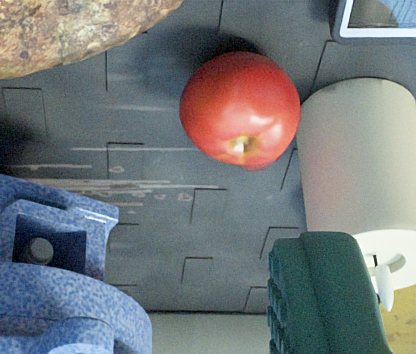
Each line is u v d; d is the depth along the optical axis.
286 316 0.089
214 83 0.411
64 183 0.550
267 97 0.413
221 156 0.434
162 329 0.712
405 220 0.417
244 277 0.676
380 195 0.424
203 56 0.449
